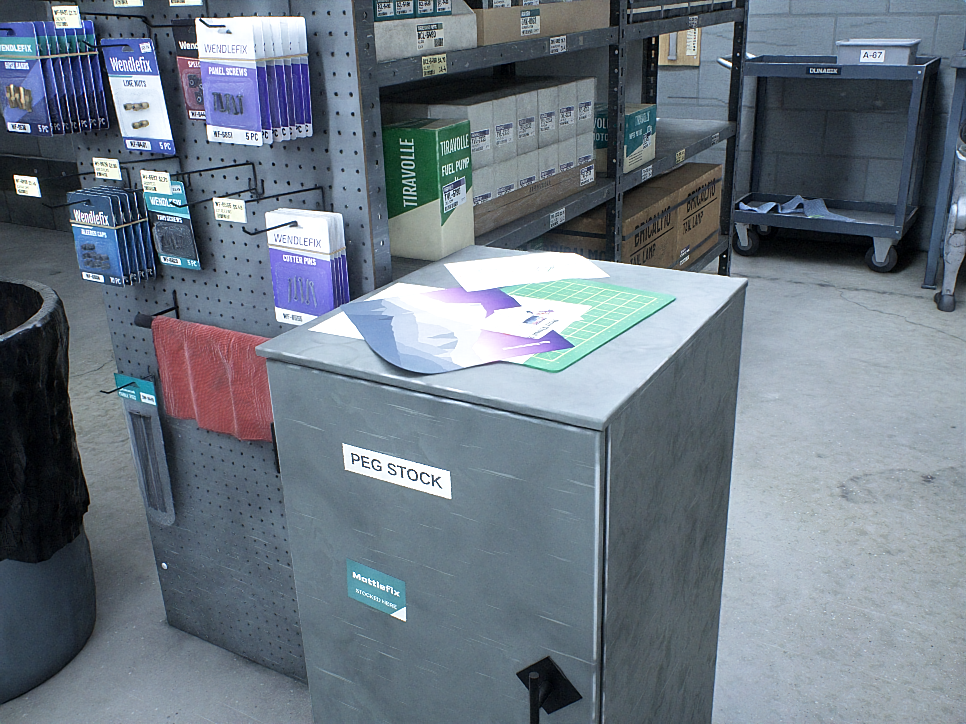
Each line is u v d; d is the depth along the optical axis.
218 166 1.398
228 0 1.279
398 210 1.499
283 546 1.638
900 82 4.056
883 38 4.032
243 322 1.489
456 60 1.413
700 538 1.312
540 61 2.269
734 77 2.740
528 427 0.949
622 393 0.954
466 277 1.343
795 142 4.367
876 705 1.651
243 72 1.143
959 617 1.865
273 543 1.650
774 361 3.116
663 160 2.267
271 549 1.659
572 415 0.914
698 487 1.255
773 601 1.934
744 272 4.044
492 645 1.087
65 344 1.724
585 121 1.920
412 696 1.195
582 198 1.894
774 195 4.452
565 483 0.949
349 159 1.267
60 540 1.739
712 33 4.389
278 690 1.740
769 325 3.432
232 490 1.657
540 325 1.133
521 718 1.104
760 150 4.423
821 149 4.321
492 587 1.054
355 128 1.244
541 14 1.632
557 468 0.948
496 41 1.519
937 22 3.909
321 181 1.306
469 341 1.093
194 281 1.520
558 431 0.931
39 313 1.639
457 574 1.075
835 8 4.086
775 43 4.262
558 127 1.826
